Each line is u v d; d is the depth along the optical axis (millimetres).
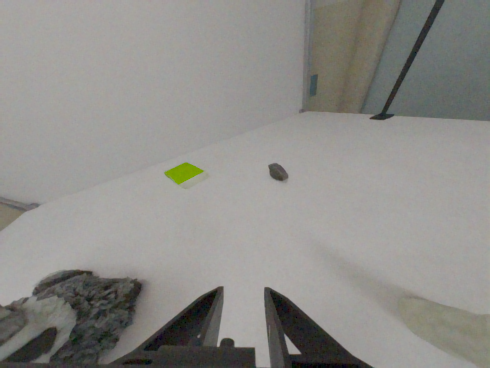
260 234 297
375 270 207
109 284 250
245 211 358
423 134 443
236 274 246
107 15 429
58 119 537
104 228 438
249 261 258
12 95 460
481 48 605
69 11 401
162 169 716
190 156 773
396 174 341
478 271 182
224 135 854
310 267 229
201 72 609
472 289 172
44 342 139
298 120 836
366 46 856
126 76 530
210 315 57
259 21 571
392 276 198
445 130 433
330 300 193
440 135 420
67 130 568
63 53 444
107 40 459
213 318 59
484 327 100
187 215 397
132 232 393
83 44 447
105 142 645
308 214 309
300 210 322
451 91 732
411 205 272
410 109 897
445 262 196
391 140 457
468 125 427
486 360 101
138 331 214
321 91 1044
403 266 203
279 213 329
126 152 707
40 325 141
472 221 228
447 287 178
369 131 537
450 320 121
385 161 386
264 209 349
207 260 278
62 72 468
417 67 775
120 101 571
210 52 576
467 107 721
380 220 263
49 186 677
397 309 173
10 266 398
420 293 179
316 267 227
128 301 227
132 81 546
